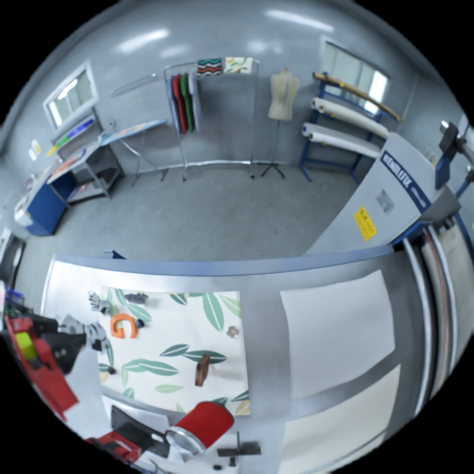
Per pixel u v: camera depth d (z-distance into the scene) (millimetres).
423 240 312
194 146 1973
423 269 294
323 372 198
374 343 208
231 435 111
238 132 1829
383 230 422
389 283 297
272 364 226
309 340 248
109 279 314
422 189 210
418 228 265
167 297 304
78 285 287
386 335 210
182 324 272
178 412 145
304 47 690
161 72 947
